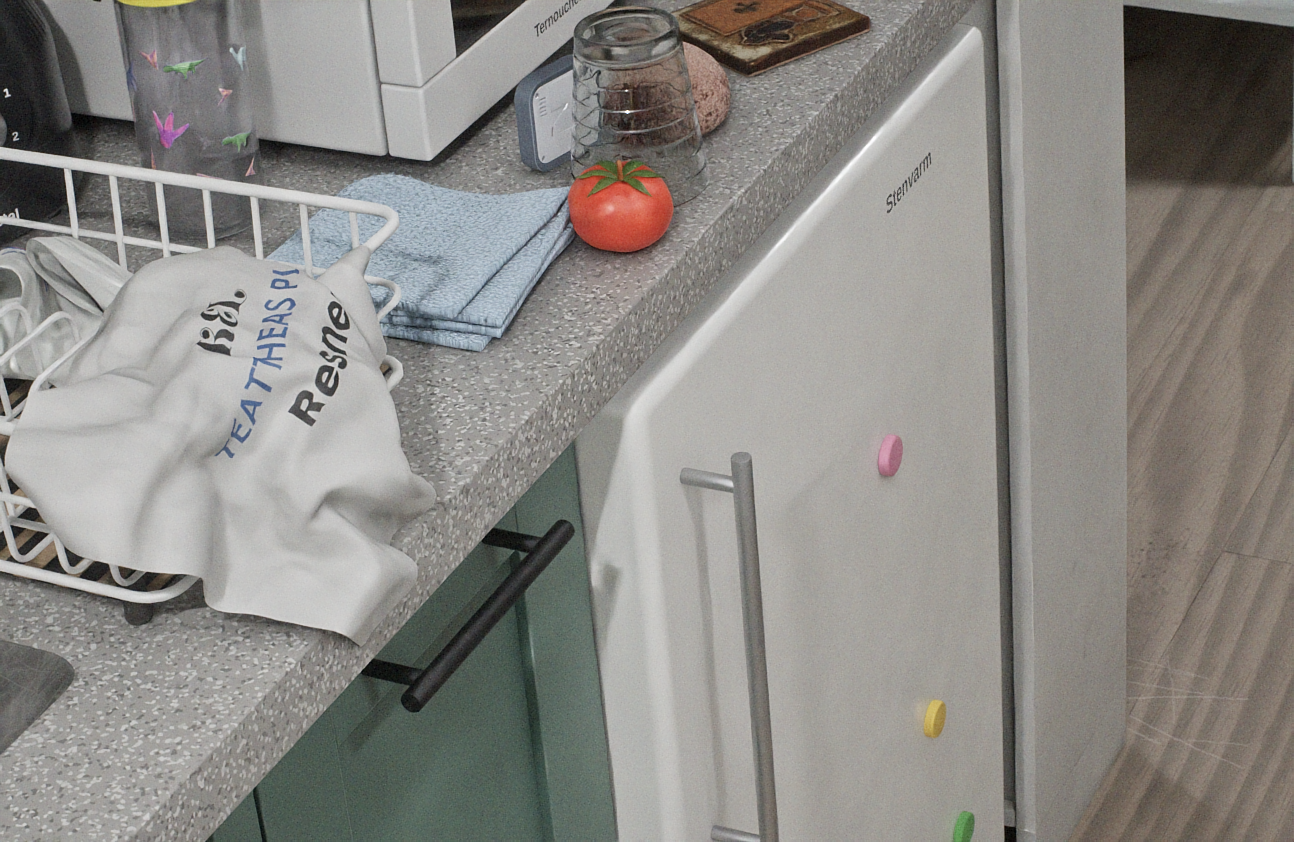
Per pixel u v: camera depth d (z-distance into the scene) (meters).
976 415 2.268
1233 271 3.571
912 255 2.094
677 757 1.876
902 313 2.095
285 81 1.868
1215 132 3.881
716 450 1.850
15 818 1.356
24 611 1.498
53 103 1.832
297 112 1.876
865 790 2.186
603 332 1.687
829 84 1.934
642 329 1.726
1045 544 2.507
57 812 1.358
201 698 1.425
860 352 2.036
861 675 2.139
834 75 1.944
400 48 1.817
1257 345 3.423
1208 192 3.743
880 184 2.020
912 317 2.114
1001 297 2.387
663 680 1.842
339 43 1.835
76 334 1.562
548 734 1.797
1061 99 2.362
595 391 1.685
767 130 1.884
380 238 1.563
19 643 1.474
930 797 2.319
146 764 1.384
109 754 1.392
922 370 2.148
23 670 1.450
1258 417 3.294
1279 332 3.444
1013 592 2.507
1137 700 2.887
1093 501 2.610
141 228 1.840
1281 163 3.797
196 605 1.491
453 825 1.725
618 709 1.864
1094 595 2.660
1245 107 3.936
